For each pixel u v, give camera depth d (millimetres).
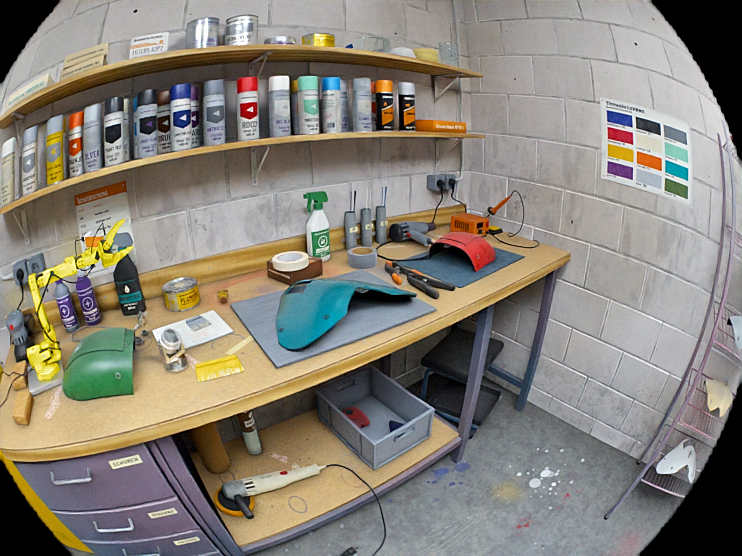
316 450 1401
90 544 498
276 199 1317
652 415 1140
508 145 1630
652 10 536
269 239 1345
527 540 1003
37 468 409
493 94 1606
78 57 592
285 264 1153
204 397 683
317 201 1321
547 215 1554
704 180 773
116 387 641
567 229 1478
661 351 1112
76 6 542
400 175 1615
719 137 563
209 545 769
